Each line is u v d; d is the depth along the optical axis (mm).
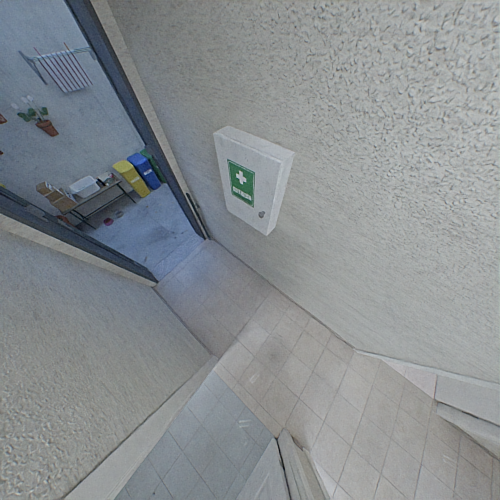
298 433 1234
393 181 382
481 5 175
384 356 1166
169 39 487
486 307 431
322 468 1130
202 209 1574
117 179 2194
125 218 2382
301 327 1648
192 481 1090
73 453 304
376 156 369
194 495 1054
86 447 327
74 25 1329
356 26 250
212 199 1231
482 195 292
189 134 809
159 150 1015
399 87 269
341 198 514
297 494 755
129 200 2582
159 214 2421
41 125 1450
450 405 1216
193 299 1784
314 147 453
